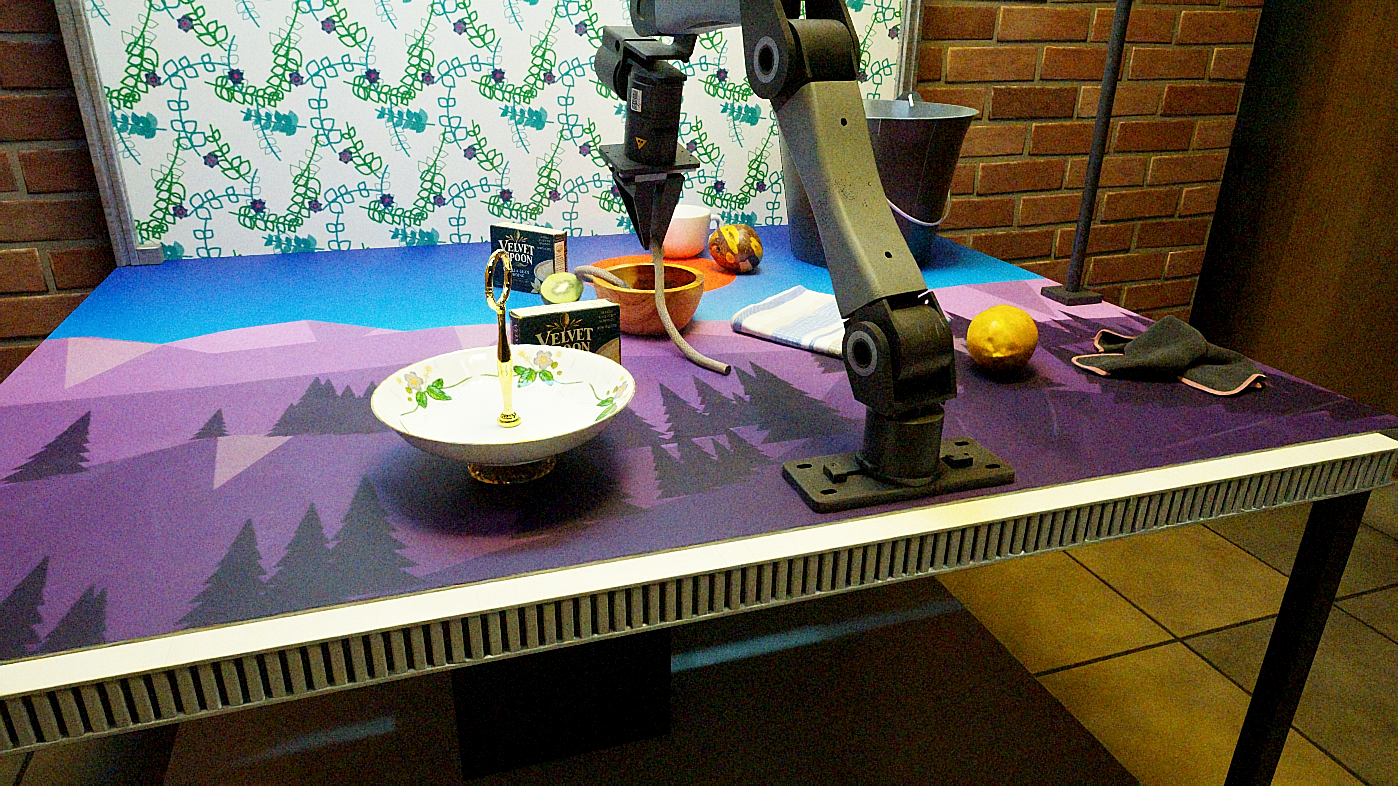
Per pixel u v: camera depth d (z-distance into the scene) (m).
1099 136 1.194
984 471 0.767
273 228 1.439
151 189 1.365
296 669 0.574
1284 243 2.584
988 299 1.279
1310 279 2.524
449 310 1.192
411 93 1.430
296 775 1.289
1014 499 0.751
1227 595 2.125
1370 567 2.245
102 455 0.791
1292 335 2.593
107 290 1.251
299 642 0.567
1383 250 2.326
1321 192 2.464
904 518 0.719
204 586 0.614
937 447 0.745
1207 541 2.346
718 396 0.936
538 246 1.237
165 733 1.667
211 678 0.558
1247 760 1.082
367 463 0.785
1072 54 1.850
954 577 2.175
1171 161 2.035
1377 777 1.616
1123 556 2.273
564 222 1.585
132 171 1.348
